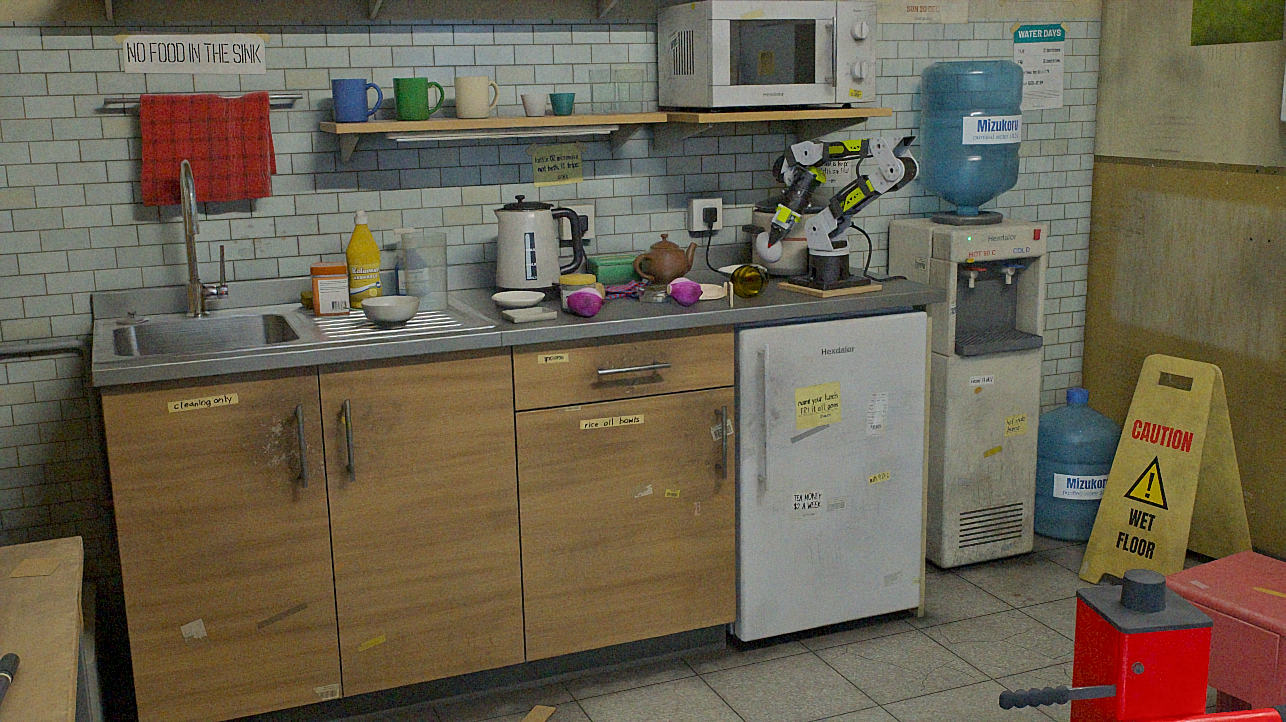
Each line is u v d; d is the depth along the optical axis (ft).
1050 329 12.897
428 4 9.976
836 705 9.245
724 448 9.456
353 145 9.506
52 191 9.228
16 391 9.391
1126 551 11.081
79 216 9.326
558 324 8.882
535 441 9.032
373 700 9.154
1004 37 12.029
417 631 8.969
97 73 9.192
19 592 4.759
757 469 9.727
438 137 9.499
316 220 9.968
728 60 9.738
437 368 8.660
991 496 11.638
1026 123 12.309
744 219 11.366
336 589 8.688
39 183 9.186
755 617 9.977
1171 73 11.658
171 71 9.368
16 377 9.373
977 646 10.144
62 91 9.129
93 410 9.538
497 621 9.187
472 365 8.749
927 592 11.220
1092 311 12.930
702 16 9.776
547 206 9.822
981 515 11.634
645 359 9.233
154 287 9.613
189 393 8.080
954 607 10.893
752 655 10.073
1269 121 10.724
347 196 10.022
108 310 9.480
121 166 9.369
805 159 9.896
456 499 8.891
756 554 9.869
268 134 9.529
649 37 10.709
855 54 10.138
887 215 11.917
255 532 8.406
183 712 8.454
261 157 9.530
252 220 9.788
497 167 10.431
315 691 8.771
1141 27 11.937
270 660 8.609
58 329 9.418
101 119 9.259
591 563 9.383
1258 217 10.926
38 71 9.048
